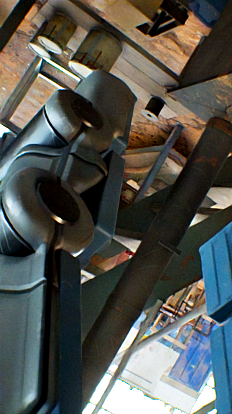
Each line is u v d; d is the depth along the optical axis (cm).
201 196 175.2
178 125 416.0
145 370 1342.8
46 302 7.1
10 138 400.3
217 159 176.2
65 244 8.0
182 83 181.1
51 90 513.6
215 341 13.3
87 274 239.2
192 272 202.6
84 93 12.8
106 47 223.3
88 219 8.8
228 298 14.0
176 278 200.5
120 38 222.9
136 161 479.7
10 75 539.3
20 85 392.1
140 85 257.2
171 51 317.7
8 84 573.9
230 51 161.1
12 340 6.9
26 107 623.3
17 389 6.3
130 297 168.3
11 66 510.2
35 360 6.4
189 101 179.8
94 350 165.9
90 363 165.1
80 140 10.6
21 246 8.0
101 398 192.3
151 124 452.8
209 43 180.5
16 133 388.9
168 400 1367.4
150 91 257.4
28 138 11.1
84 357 166.1
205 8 215.5
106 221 9.3
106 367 167.5
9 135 400.7
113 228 9.3
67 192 8.7
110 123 11.8
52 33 227.5
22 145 11.2
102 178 10.2
